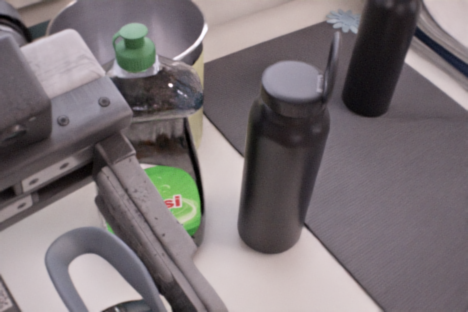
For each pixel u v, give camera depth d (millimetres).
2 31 181
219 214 582
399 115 716
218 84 736
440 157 662
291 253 551
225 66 767
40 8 662
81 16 587
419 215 591
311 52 808
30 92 152
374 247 557
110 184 181
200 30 577
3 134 146
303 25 873
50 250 148
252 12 884
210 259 540
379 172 636
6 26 187
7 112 146
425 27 810
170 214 183
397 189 618
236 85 737
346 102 713
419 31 831
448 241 566
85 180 210
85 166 211
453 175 641
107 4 602
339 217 583
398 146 671
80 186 212
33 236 542
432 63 822
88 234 156
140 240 176
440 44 794
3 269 509
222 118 687
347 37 848
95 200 201
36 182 179
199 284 173
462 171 647
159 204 183
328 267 541
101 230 155
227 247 552
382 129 693
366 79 661
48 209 569
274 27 861
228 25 856
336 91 743
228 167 633
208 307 171
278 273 533
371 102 685
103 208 199
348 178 626
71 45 190
